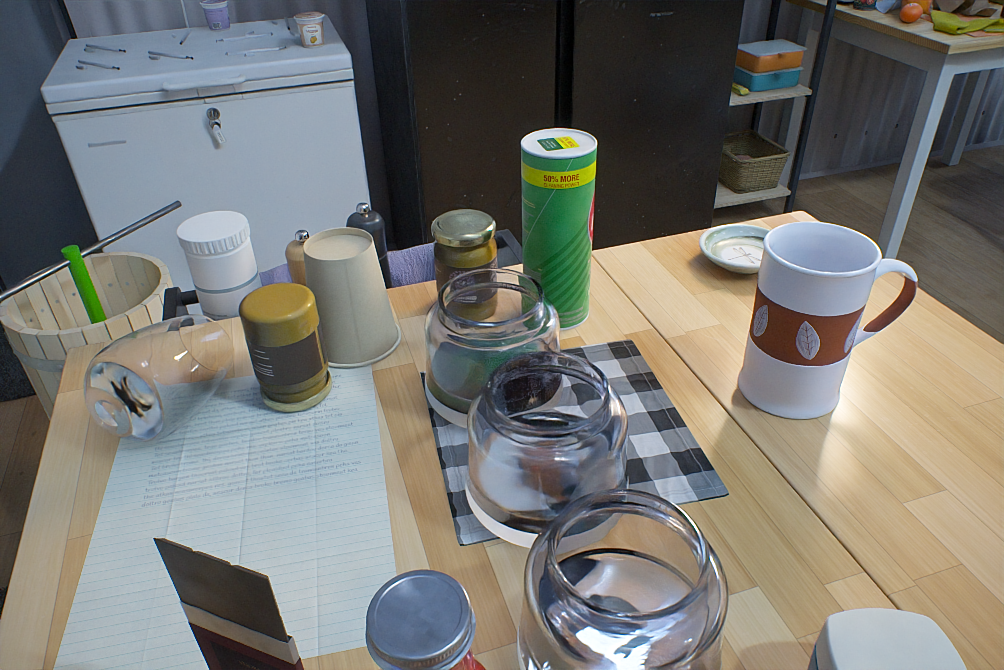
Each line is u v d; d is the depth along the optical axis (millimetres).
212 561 338
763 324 599
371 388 670
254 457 603
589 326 740
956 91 3177
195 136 1825
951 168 3221
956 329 717
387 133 2344
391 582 288
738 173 2715
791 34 2799
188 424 637
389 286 844
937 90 2206
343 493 569
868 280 555
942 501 547
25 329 1262
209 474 589
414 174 2021
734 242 849
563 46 1899
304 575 509
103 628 480
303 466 593
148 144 1802
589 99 1952
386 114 2286
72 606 494
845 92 3018
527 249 702
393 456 600
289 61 1793
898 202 2423
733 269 792
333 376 686
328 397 661
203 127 1820
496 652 460
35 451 1936
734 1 1927
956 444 593
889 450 590
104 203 1845
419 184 1978
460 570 509
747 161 2672
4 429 2009
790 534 527
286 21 2082
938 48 2116
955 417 618
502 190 2018
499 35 1790
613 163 2078
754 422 621
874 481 564
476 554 520
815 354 584
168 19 2152
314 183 1980
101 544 535
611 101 1974
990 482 560
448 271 719
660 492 561
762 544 520
